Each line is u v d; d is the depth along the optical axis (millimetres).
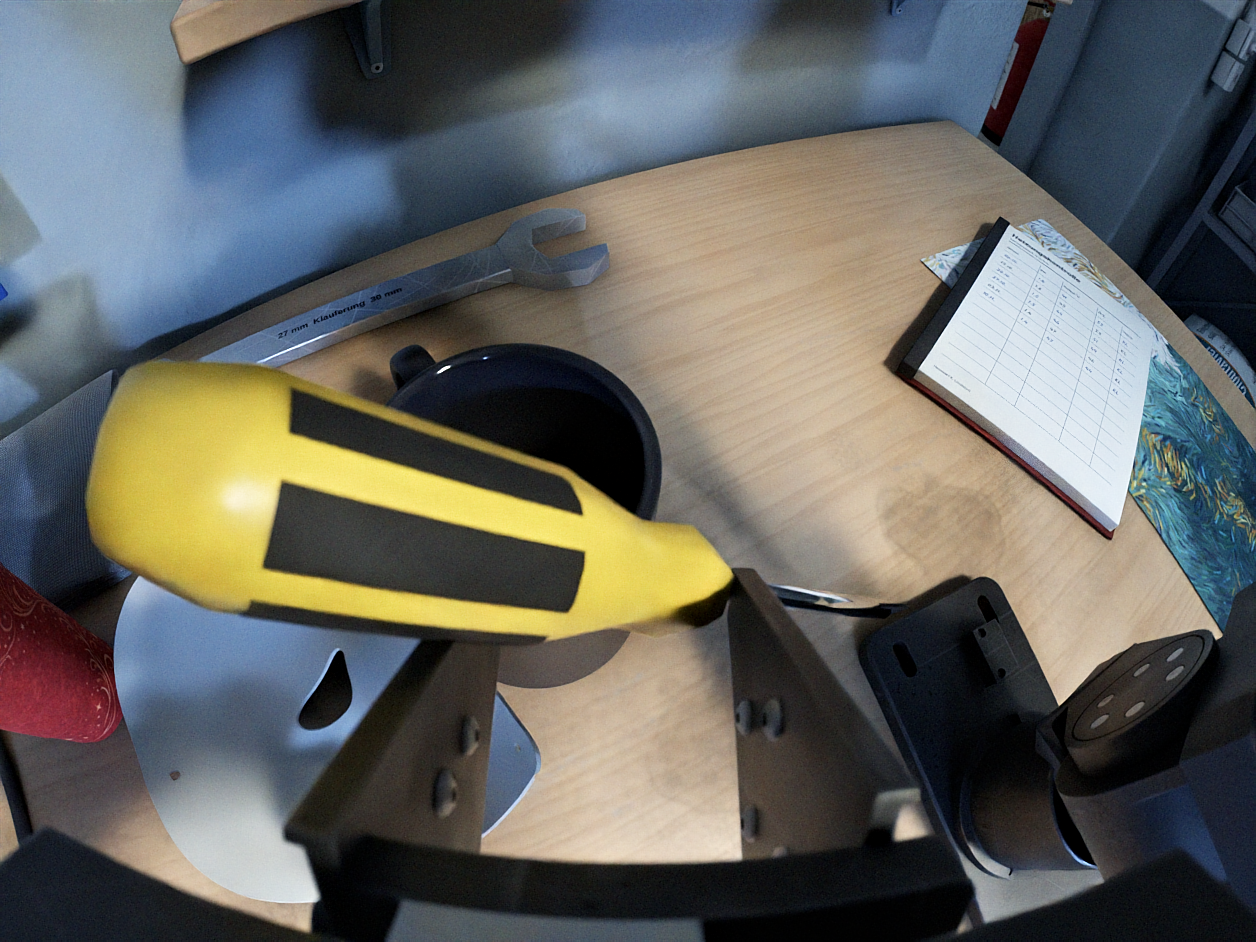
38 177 189
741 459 275
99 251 242
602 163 396
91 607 216
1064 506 266
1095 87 1012
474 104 314
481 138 335
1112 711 109
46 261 222
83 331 267
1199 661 89
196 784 164
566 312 321
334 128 280
